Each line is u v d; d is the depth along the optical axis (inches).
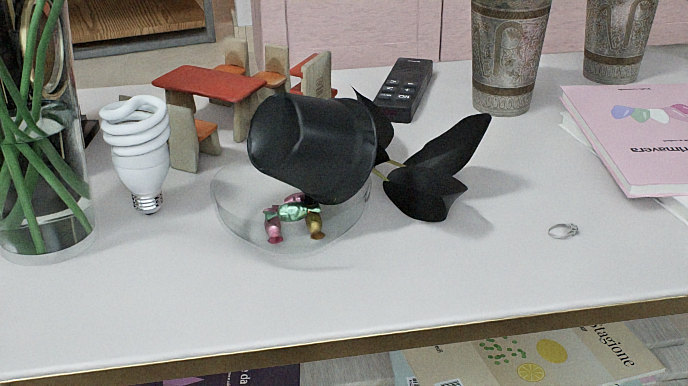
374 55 73.75
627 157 27.67
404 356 35.47
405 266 24.14
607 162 28.37
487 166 29.70
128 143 24.50
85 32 87.84
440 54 75.03
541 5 30.93
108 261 24.56
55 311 22.43
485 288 23.13
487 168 29.57
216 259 24.59
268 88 33.38
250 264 24.33
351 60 73.59
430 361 34.88
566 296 22.75
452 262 24.30
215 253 24.87
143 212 26.51
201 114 34.15
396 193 27.04
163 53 88.99
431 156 27.66
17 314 22.33
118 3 97.41
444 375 34.11
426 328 21.91
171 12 93.93
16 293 23.19
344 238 25.53
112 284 23.52
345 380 34.91
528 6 30.69
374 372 35.33
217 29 96.17
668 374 35.05
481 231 25.80
